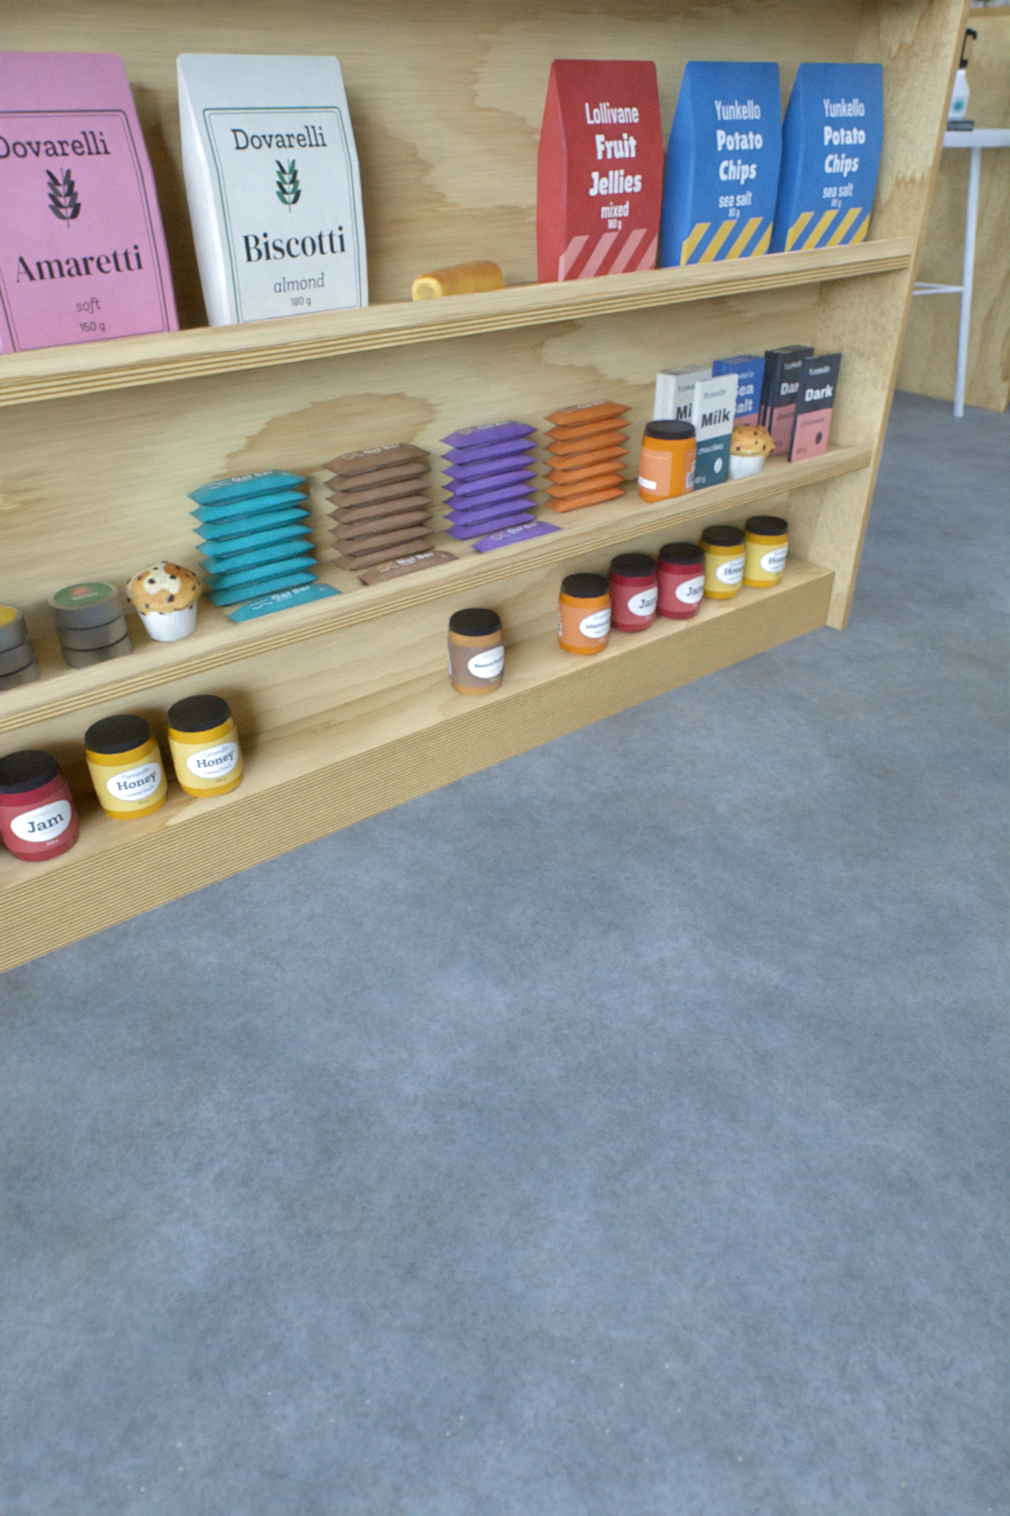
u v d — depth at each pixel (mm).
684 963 1058
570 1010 1005
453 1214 822
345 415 1141
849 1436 684
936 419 2811
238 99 863
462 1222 816
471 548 1240
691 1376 717
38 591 1022
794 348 1494
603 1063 949
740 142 1196
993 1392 706
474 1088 927
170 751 1197
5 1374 722
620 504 1369
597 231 1125
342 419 1141
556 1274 780
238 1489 661
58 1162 866
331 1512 650
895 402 2969
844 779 1339
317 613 1063
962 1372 718
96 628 962
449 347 1183
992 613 1762
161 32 875
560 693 1392
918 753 1391
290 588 1135
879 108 1316
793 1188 839
